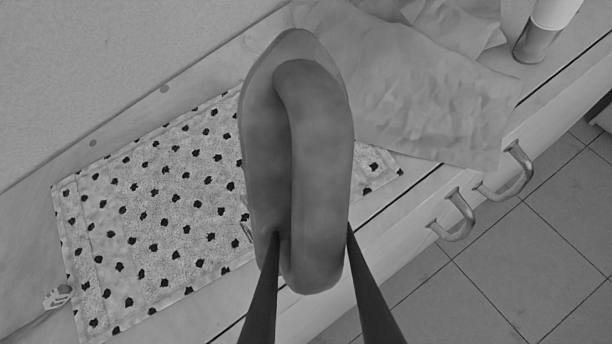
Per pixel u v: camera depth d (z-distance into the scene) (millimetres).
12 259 366
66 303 336
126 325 314
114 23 353
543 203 1138
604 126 1152
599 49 355
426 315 1063
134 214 359
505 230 1124
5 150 380
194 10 395
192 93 417
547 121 463
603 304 995
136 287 327
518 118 339
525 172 395
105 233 355
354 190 330
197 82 423
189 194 358
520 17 385
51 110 380
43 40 324
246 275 319
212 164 368
